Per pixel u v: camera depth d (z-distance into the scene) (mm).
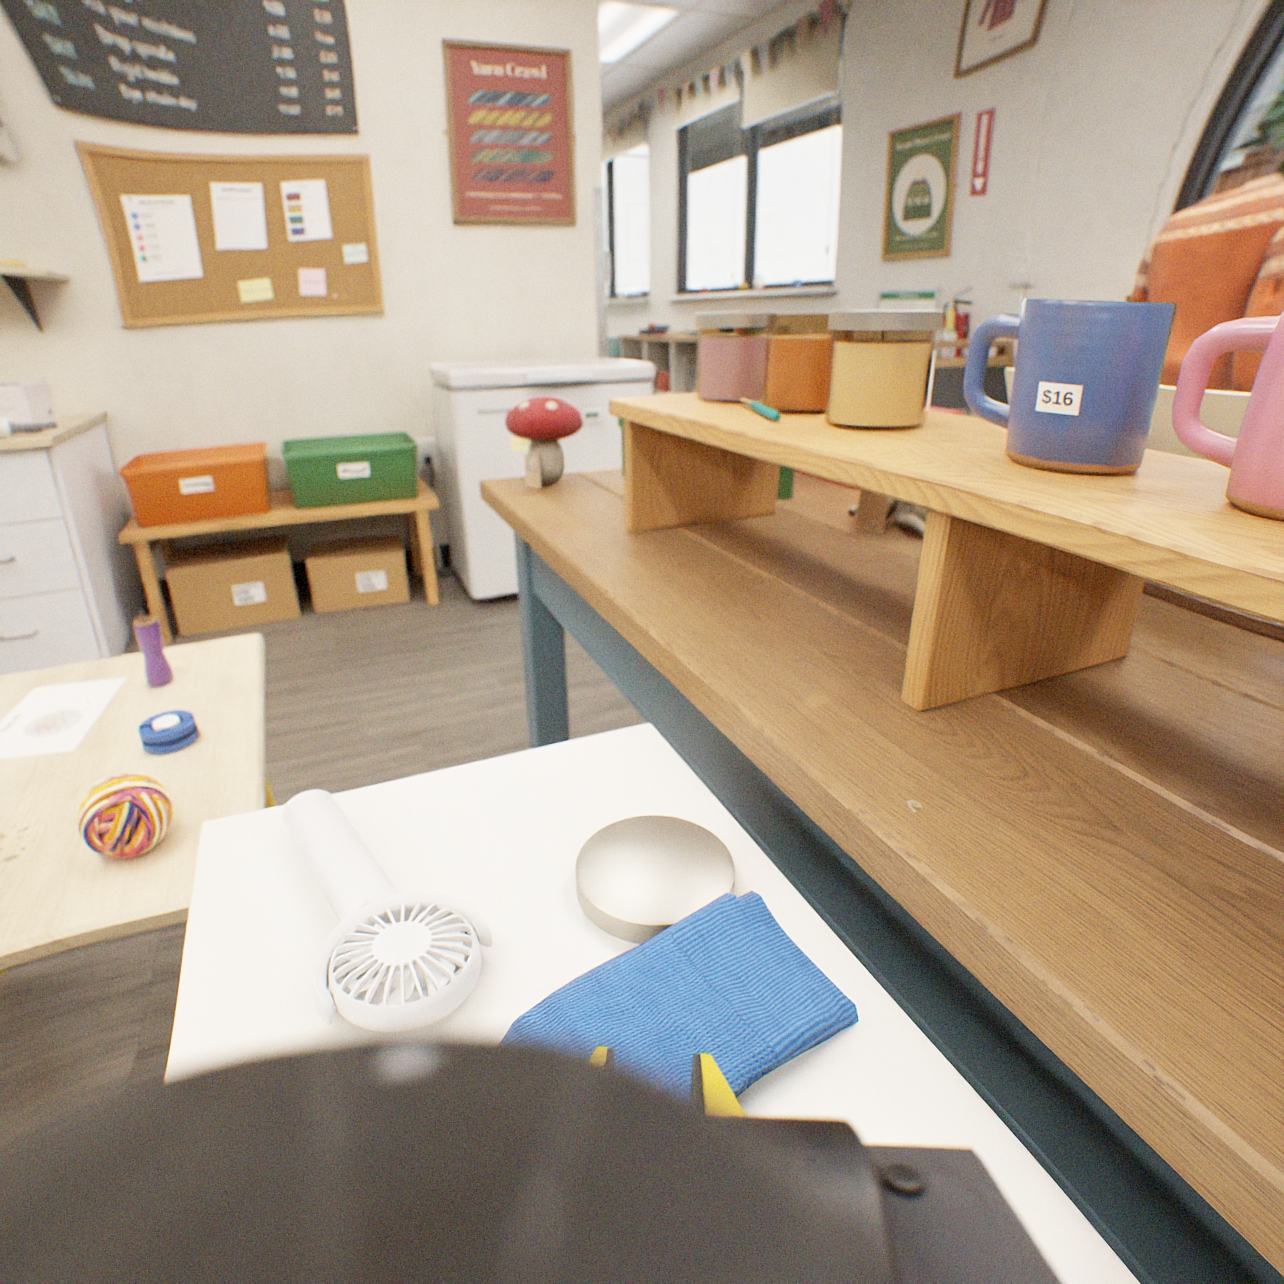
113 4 2285
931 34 3411
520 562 1169
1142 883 322
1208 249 2109
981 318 3476
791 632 591
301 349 2806
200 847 438
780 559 768
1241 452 340
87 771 876
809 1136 94
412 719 2045
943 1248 98
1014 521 369
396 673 2313
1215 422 567
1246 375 2092
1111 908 309
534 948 366
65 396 2555
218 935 373
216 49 2375
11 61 2273
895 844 357
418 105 2658
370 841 444
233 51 2391
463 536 2771
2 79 2276
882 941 458
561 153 2894
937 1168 114
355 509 2632
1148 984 272
